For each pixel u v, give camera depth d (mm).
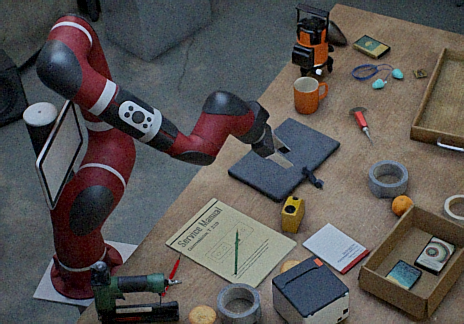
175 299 2279
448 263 2301
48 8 4300
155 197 3662
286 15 4542
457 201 2452
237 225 2441
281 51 4325
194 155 2132
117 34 4399
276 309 2225
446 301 2218
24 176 3804
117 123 2058
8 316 3268
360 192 2509
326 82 2874
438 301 2187
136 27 4221
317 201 2495
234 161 2635
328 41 3033
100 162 2277
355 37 3040
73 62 1989
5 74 3903
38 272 3411
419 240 2364
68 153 2218
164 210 3605
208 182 2578
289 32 4434
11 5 4058
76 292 2449
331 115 2756
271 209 2484
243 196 2528
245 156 2618
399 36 3027
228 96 2156
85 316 2258
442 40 2995
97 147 2318
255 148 2284
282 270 2317
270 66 4245
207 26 4518
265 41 4393
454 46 2967
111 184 2253
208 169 2617
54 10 4346
